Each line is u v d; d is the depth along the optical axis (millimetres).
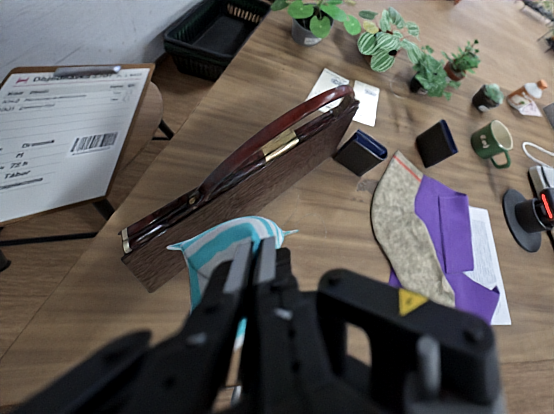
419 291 391
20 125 461
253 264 96
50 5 590
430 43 2529
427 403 52
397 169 520
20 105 478
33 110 482
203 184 207
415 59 662
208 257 118
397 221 443
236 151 200
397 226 434
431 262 430
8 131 450
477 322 60
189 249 132
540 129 929
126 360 54
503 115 867
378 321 64
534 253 559
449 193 549
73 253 722
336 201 430
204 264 117
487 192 607
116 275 274
